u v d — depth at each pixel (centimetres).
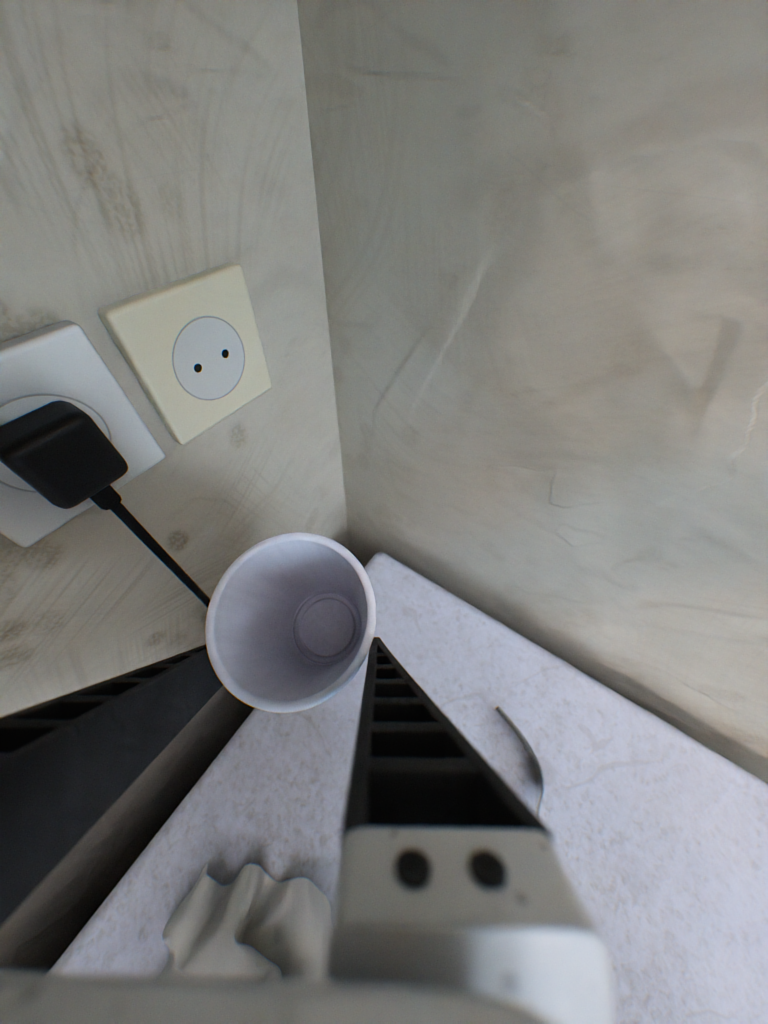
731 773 31.4
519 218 17.8
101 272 15.7
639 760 32.0
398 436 34.2
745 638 26.5
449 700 34.9
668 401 19.3
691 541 23.9
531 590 38.3
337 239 24.3
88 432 15.1
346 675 12.8
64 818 7.3
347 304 27.4
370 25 16.3
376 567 44.3
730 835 28.8
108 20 12.6
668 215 14.8
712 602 26.1
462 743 6.8
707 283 15.5
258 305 23.3
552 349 21.0
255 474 31.0
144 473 22.0
